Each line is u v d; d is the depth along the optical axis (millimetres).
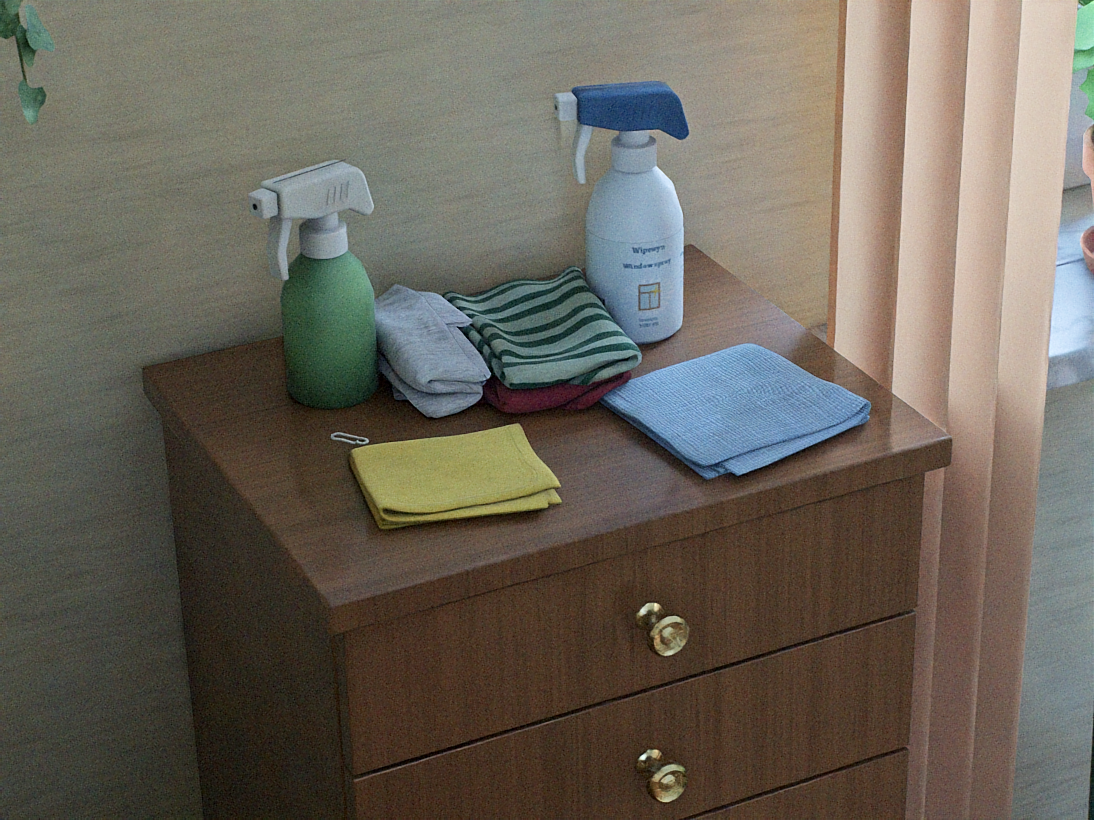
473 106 1922
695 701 1761
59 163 1792
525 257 2000
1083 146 2201
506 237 1984
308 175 1739
